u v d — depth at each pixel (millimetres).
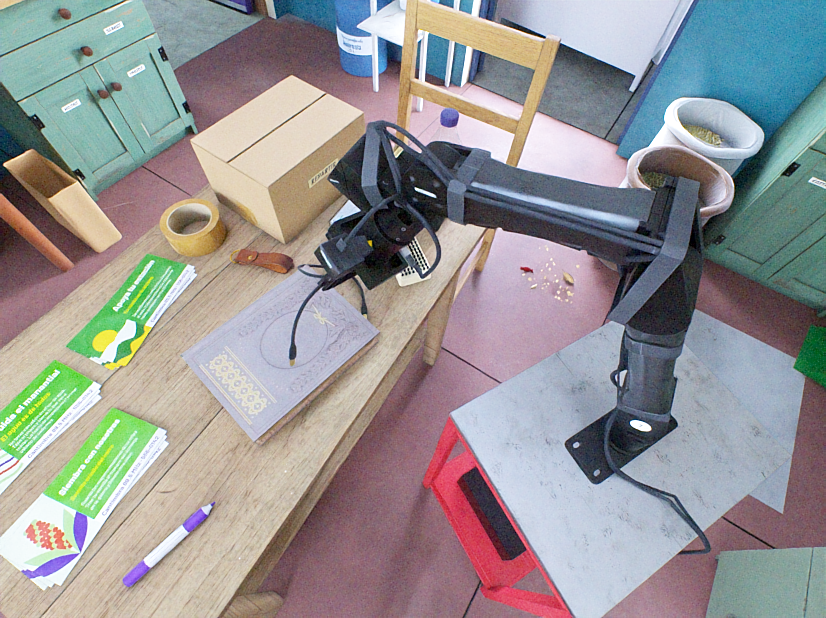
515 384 741
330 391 706
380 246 546
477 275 1739
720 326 1676
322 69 2408
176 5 2672
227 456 646
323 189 862
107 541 582
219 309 773
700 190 1601
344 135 827
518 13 2568
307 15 2624
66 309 756
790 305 1748
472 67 2363
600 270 1786
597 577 601
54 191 1683
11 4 1279
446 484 1183
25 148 1830
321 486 1147
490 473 664
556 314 1664
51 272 1636
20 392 678
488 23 1068
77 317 749
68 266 1634
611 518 641
